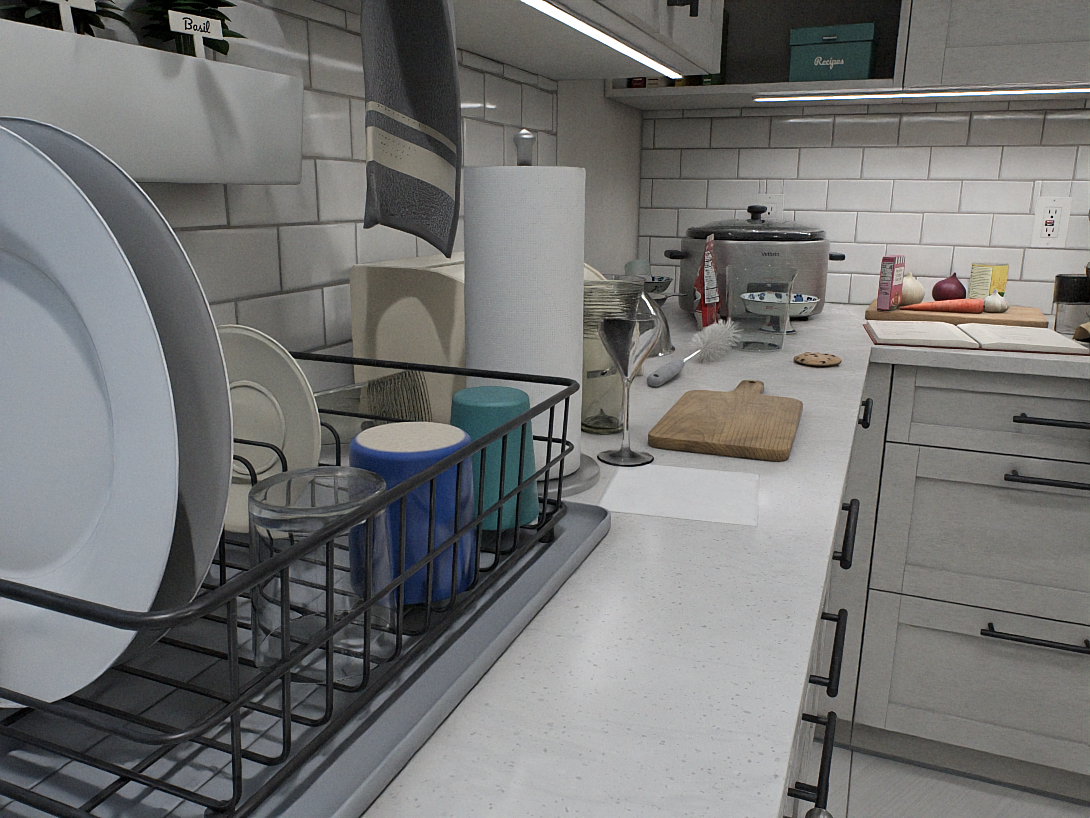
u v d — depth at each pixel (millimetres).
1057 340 1555
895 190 2048
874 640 1705
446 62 824
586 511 707
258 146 768
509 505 619
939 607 1642
